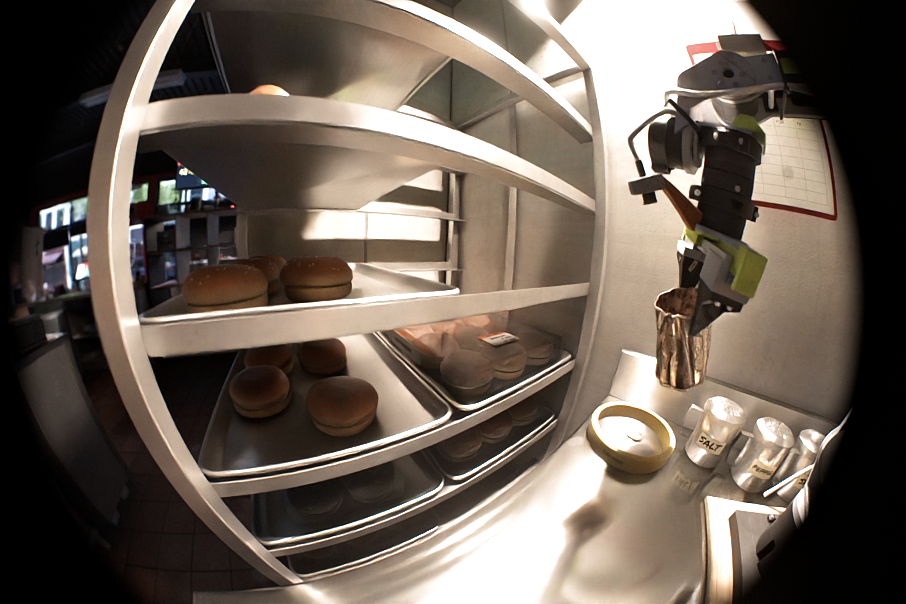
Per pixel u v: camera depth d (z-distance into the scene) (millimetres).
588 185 413
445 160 222
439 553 143
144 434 75
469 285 788
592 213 393
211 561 311
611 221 385
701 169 210
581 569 104
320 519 246
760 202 124
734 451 143
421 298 226
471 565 130
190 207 1620
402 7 129
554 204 493
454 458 387
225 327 129
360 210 574
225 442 196
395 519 262
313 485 263
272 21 107
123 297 71
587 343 426
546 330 548
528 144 521
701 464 156
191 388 1353
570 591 85
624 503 160
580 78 342
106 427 510
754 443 96
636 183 161
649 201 165
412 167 255
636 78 247
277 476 162
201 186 1696
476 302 251
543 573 111
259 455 198
